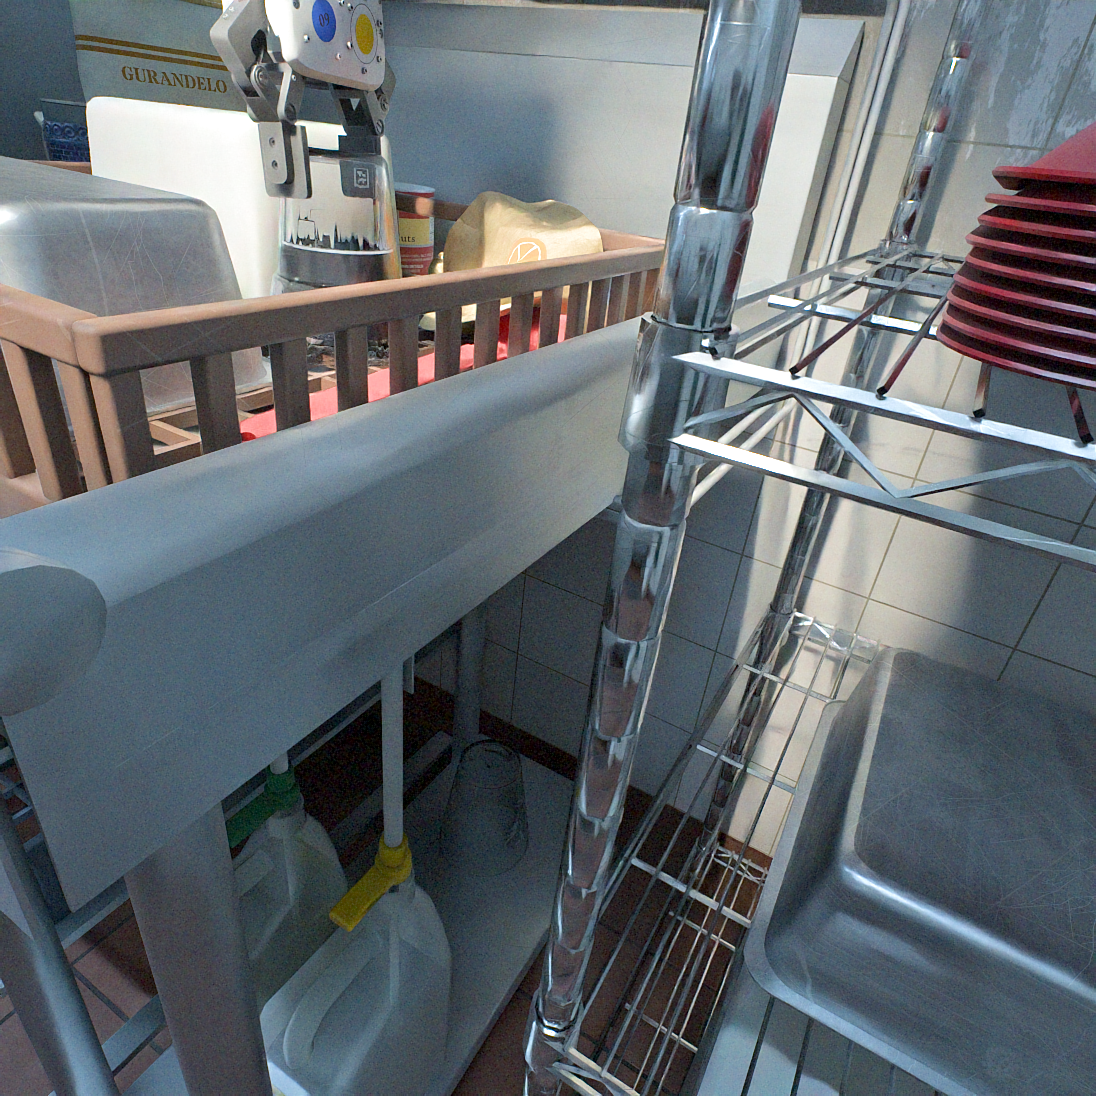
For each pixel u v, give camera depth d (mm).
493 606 1139
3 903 194
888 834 440
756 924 485
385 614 285
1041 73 585
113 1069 723
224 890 319
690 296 213
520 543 371
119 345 219
